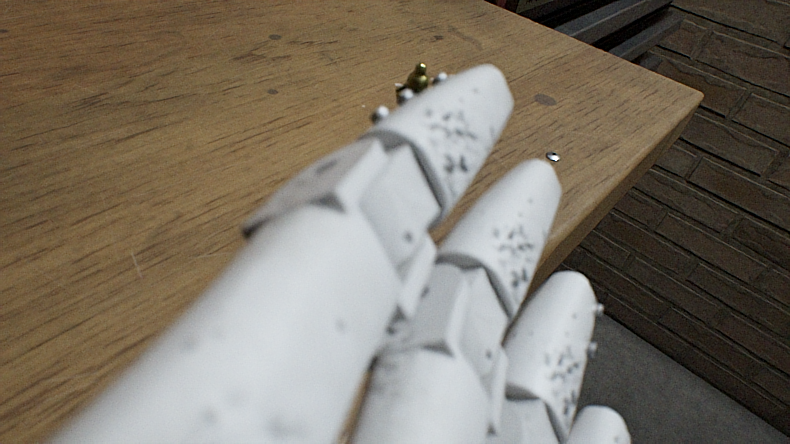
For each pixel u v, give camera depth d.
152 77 0.240
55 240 0.160
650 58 0.871
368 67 0.278
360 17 0.330
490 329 0.063
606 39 0.694
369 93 0.257
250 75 0.254
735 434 1.141
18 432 0.117
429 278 0.063
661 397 1.187
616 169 0.235
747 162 0.965
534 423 0.066
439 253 0.068
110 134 0.204
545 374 0.070
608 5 0.569
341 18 0.324
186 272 0.158
